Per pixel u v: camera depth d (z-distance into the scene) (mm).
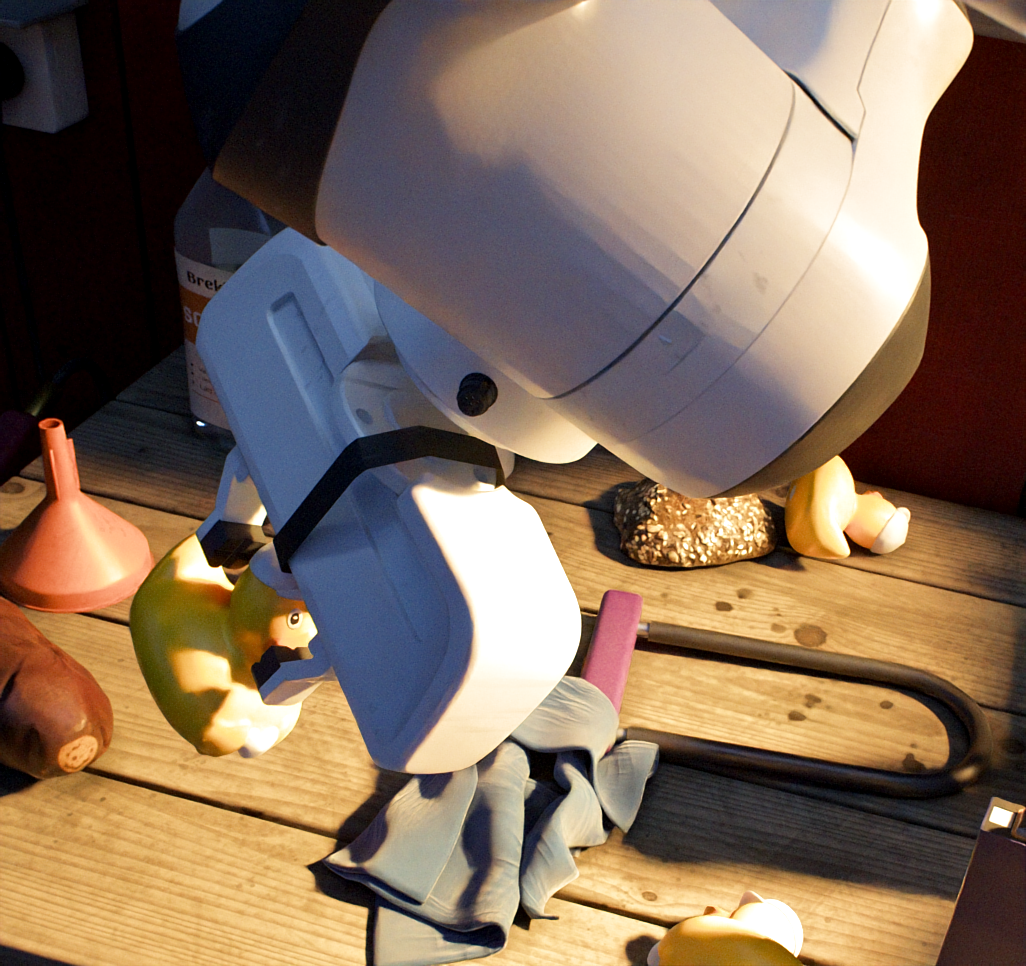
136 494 1000
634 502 1020
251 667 522
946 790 832
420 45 262
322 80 274
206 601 554
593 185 295
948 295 1031
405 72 269
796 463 342
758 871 777
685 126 299
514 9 242
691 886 763
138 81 1093
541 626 455
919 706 904
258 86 277
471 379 424
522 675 456
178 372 1142
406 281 317
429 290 317
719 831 798
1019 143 960
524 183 292
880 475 1127
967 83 947
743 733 866
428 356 427
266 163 294
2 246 1210
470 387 420
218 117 290
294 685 517
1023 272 1009
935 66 370
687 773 832
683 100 298
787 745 861
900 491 1112
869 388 333
